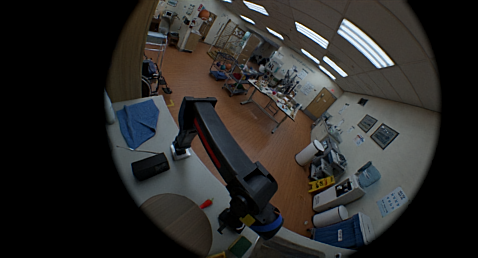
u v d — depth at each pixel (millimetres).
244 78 3113
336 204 1187
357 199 1071
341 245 439
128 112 272
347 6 893
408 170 628
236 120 2281
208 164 1159
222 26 5651
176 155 375
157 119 413
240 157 168
